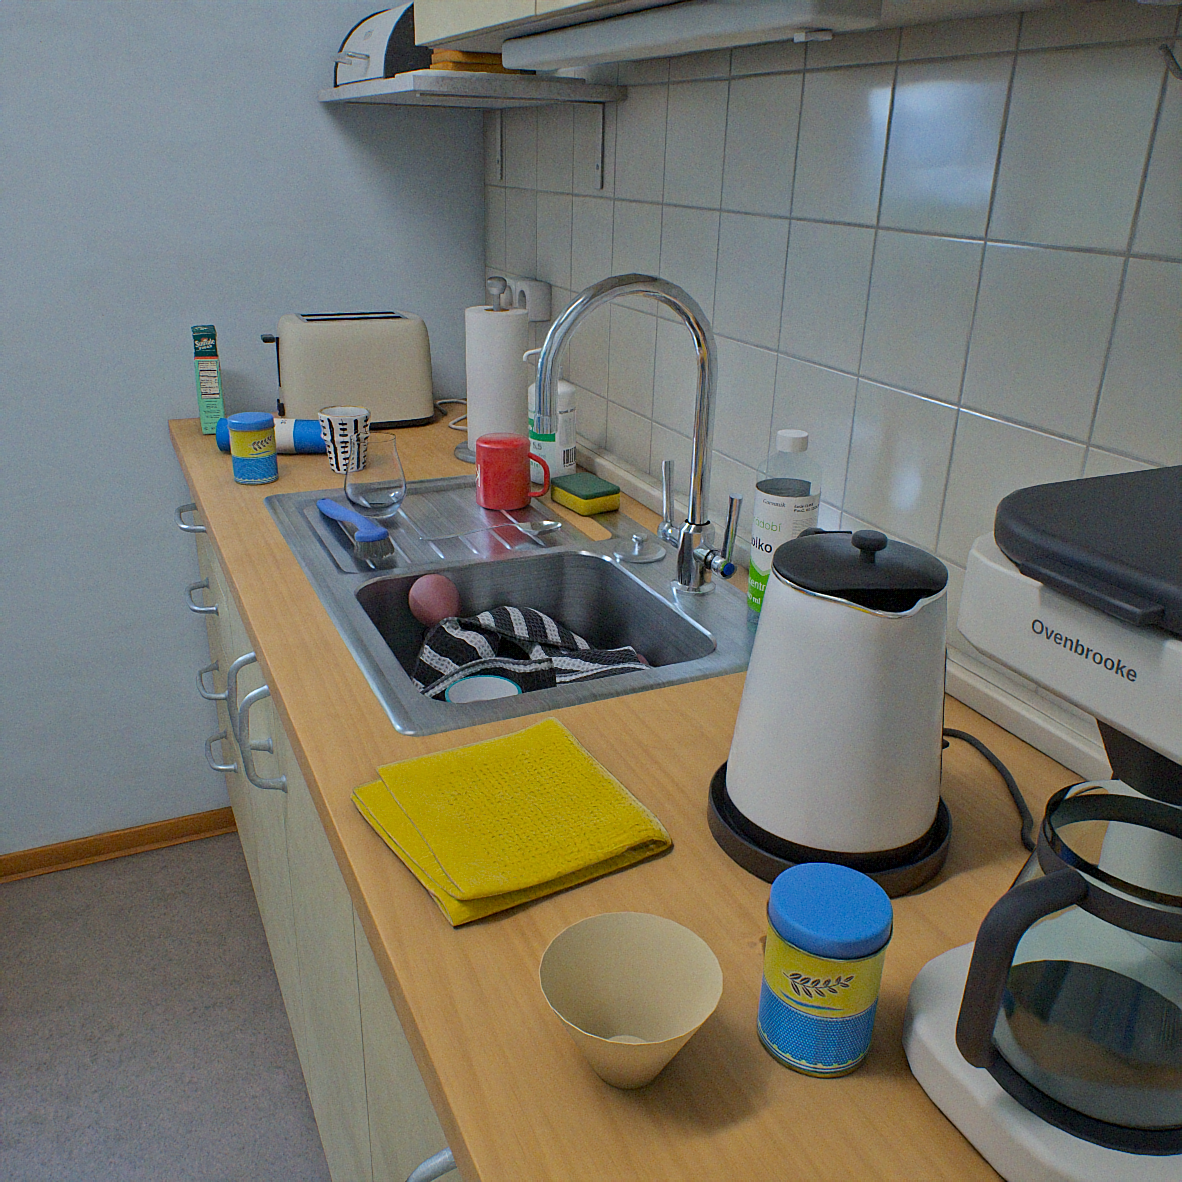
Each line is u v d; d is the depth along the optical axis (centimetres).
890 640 68.0
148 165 179.6
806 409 121.9
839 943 55.5
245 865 218.1
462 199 203.7
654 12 90.3
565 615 137.5
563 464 160.2
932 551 106.4
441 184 201.0
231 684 126.9
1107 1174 49.4
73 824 215.6
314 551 132.9
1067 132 85.5
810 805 72.6
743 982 65.8
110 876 213.8
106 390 189.3
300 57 183.4
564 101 152.9
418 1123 78.1
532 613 129.6
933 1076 56.5
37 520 192.2
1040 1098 53.0
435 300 208.5
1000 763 89.3
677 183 140.4
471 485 161.9
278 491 156.2
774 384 126.9
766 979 59.9
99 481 194.3
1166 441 81.4
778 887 59.2
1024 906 47.8
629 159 151.2
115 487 195.8
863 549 70.4
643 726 94.9
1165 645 40.3
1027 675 46.9
